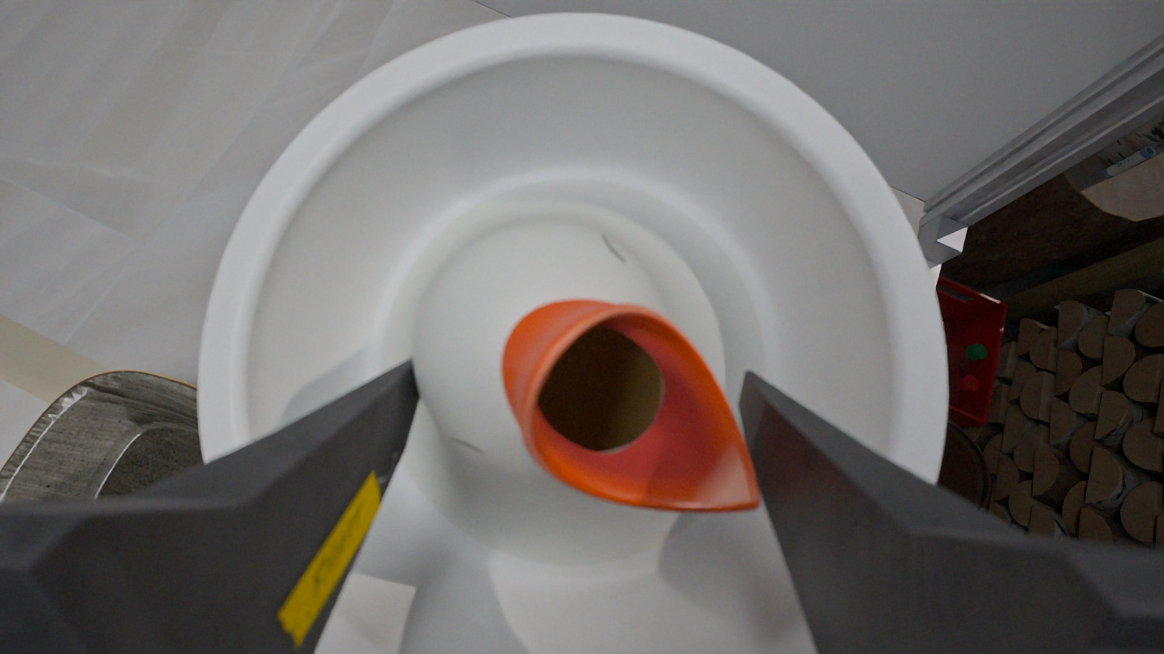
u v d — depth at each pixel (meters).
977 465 1.125
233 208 0.423
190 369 0.383
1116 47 0.321
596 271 0.107
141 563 0.057
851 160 0.142
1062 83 0.351
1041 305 1.228
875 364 0.143
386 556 0.159
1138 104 0.322
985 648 0.059
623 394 0.201
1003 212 1.252
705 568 0.161
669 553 0.168
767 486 0.110
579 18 0.151
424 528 0.171
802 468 0.096
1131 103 0.323
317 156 0.150
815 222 0.154
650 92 0.159
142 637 0.058
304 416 0.095
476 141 0.175
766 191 0.163
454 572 0.166
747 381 0.122
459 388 0.104
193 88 0.452
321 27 0.483
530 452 0.097
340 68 0.472
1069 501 0.981
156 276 0.401
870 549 0.078
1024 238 1.244
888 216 0.139
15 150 0.420
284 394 0.156
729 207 0.176
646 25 0.150
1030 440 1.104
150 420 0.359
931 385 0.134
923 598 0.068
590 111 0.170
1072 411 1.049
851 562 0.083
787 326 0.172
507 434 0.105
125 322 0.388
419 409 0.163
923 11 0.349
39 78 0.441
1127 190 1.113
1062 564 0.050
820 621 0.092
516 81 0.160
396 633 0.141
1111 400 0.979
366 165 0.161
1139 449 0.902
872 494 0.078
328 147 0.150
